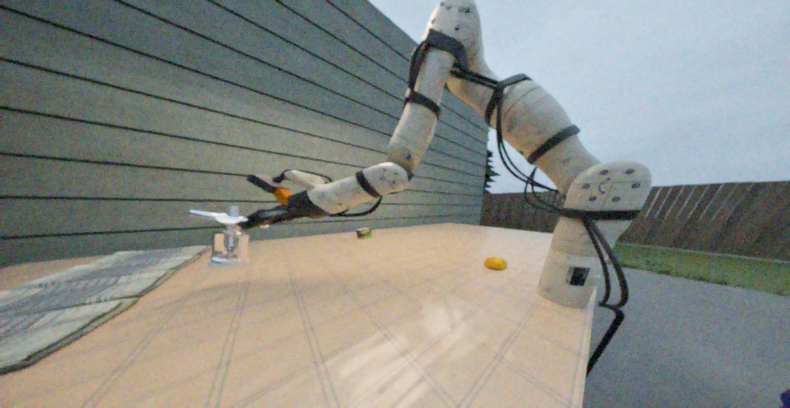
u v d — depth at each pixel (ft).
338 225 3.906
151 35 1.934
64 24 1.648
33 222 1.798
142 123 2.041
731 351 3.356
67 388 0.541
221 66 2.294
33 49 1.595
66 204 1.883
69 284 1.098
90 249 2.044
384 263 1.734
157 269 1.388
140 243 2.259
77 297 0.967
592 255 0.873
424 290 1.195
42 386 0.546
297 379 0.579
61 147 1.787
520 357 0.674
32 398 0.513
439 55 0.842
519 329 0.828
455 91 1.088
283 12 2.518
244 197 2.781
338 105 3.277
